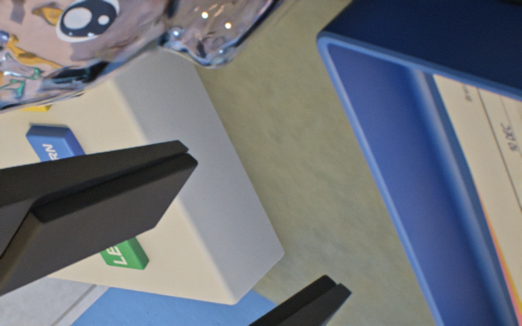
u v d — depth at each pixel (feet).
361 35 1.072
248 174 1.762
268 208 1.798
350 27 1.087
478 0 1.034
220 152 1.718
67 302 2.522
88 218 0.412
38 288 2.462
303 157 1.578
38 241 0.389
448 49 1.007
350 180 1.521
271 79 1.485
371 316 1.796
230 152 1.729
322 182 1.589
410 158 1.240
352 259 1.697
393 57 1.038
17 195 0.374
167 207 0.476
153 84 1.600
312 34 1.329
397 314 1.715
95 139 1.674
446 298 1.353
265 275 2.022
